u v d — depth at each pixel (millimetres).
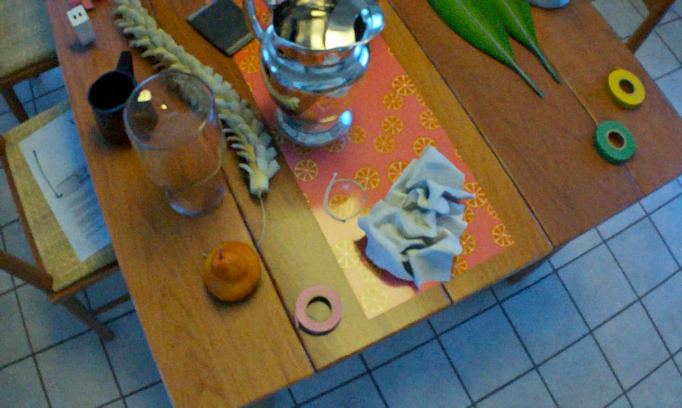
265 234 771
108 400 1357
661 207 1689
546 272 1575
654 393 1441
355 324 728
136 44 847
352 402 1402
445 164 779
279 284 744
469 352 1471
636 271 1592
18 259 908
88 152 806
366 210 793
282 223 779
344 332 723
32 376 1362
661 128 891
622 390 1444
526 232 796
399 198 785
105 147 811
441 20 949
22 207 1099
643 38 1205
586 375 1457
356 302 740
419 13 952
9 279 1464
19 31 1266
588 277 1576
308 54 648
